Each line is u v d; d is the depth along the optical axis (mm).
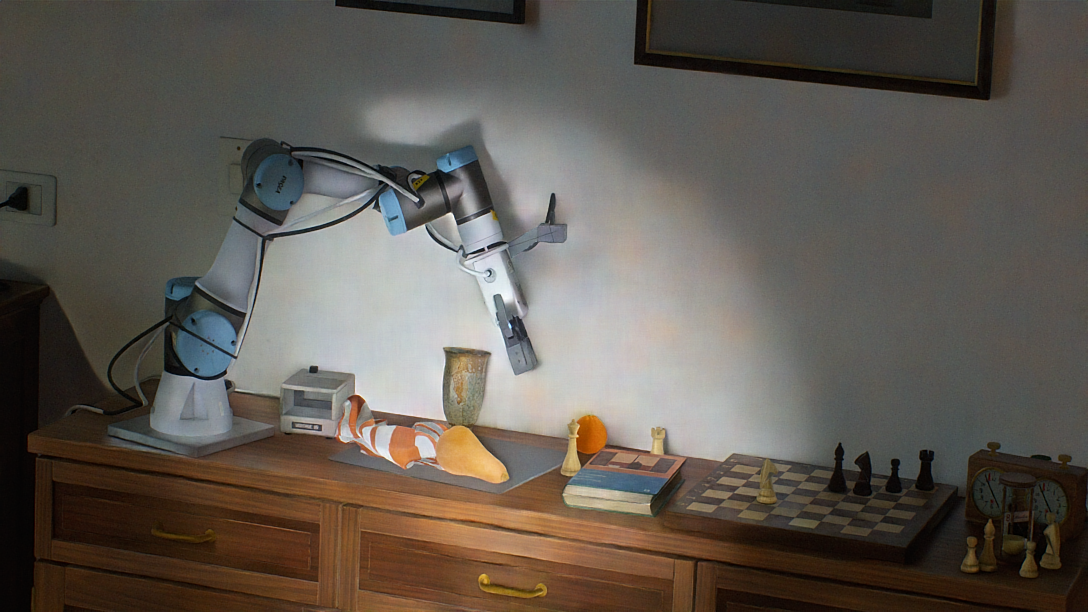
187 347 4384
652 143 4582
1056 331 4411
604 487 4300
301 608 4431
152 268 4910
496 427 4742
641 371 4644
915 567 4118
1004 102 4387
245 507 4438
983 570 4113
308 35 4752
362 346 4801
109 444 4512
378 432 4535
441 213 4466
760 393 4583
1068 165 4368
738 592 4198
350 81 4739
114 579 4533
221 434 4542
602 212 4627
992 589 4065
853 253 4499
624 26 4569
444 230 4722
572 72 4609
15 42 4934
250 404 4796
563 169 4638
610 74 4588
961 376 4471
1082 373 4407
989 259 4429
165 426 4530
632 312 4634
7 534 4976
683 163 4570
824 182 4498
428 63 4688
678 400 4630
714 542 4194
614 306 4643
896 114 4445
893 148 4454
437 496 4333
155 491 4486
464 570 4334
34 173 4956
